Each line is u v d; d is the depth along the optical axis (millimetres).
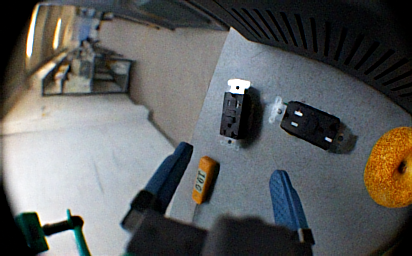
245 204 248
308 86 164
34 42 1477
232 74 236
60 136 1059
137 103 2530
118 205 850
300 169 183
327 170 158
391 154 77
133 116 1936
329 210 154
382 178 82
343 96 136
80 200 708
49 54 3365
